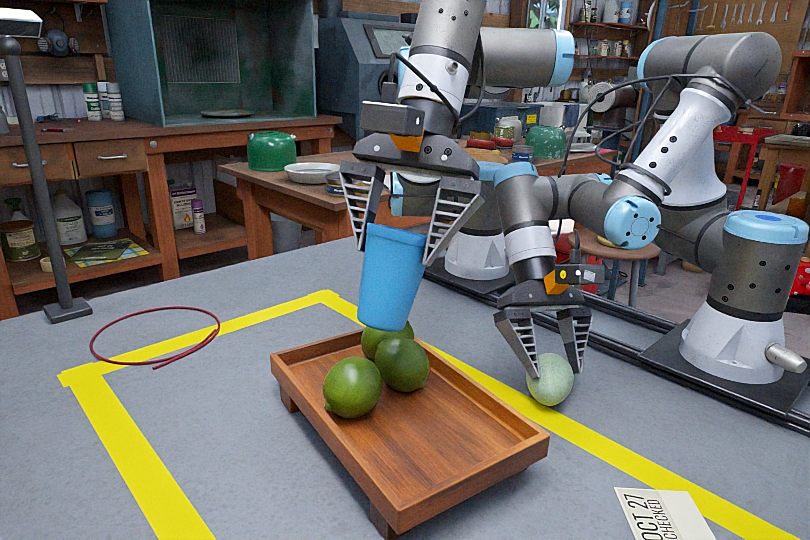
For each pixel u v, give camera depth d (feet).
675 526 1.656
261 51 11.201
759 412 2.192
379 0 13.630
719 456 1.970
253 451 1.938
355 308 3.078
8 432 2.004
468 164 1.600
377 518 1.607
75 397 2.218
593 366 2.542
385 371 2.016
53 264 2.805
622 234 2.041
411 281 1.684
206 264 11.152
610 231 2.068
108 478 1.798
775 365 2.259
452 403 2.033
